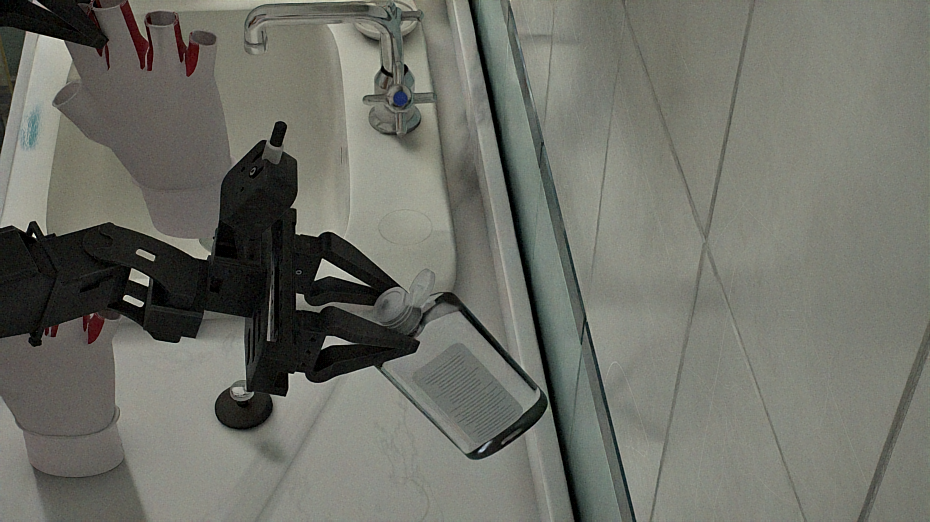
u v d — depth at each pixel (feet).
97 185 5.084
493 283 4.280
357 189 4.504
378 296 3.236
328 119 5.335
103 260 2.907
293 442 3.799
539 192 3.888
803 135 1.755
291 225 3.225
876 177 1.535
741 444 2.088
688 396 2.379
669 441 2.527
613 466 3.026
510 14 4.228
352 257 3.183
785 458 1.889
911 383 1.479
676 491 2.495
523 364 3.812
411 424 3.857
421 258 4.270
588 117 3.123
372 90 4.898
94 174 5.086
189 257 2.978
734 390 2.110
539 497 3.606
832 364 1.696
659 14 2.445
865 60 1.549
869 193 1.556
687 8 2.263
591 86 3.073
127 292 3.080
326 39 5.239
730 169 2.070
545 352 3.901
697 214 2.276
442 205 4.455
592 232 3.144
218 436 3.807
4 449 3.754
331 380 3.968
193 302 2.967
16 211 4.374
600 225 3.047
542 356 3.959
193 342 4.061
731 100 2.052
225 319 4.133
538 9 3.730
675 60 2.352
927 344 1.435
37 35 5.110
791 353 1.842
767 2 1.867
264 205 2.829
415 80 4.949
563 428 3.666
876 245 1.544
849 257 1.624
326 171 5.242
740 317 2.058
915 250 1.445
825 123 1.678
